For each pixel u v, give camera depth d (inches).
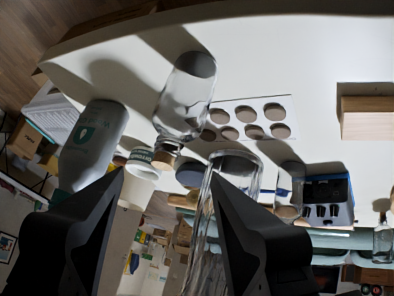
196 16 6.98
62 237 2.80
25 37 48.63
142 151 14.93
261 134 10.64
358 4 5.19
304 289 2.80
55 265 2.69
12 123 99.88
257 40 6.85
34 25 44.69
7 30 47.08
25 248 2.68
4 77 67.42
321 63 6.81
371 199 13.83
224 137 11.63
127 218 181.80
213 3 7.20
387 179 11.22
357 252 23.93
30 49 52.53
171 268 165.41
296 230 3.37
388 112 6.48
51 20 42.94
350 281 113.15
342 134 8.23
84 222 3.44
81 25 41.72
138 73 9.50
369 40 5.42
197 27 6.98
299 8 5.74
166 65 8.76
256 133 10.67
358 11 5.03
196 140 13.03
